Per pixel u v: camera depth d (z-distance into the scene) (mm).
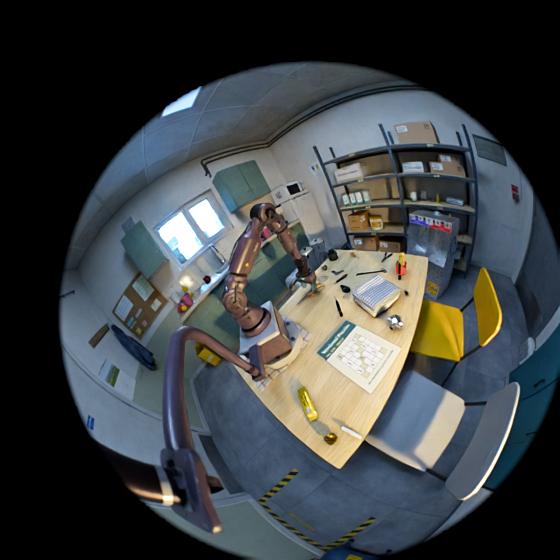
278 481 669
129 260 780
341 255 1027
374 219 1582
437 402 446
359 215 1662
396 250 1728
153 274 1008
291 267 2144
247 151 1313
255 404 1255
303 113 758
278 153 1574
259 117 626
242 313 460
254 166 1337
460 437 436
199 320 1345
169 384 88
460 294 1133
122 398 368
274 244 1816
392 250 1781
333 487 562
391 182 1275
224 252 1819
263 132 1059
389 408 537
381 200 1461
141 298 1041
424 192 1012
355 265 877
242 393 1390
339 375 481
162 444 444
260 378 390
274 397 504
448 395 436
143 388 724
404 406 512
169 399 75
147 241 791
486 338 322
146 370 955
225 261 1874
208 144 713
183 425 65
